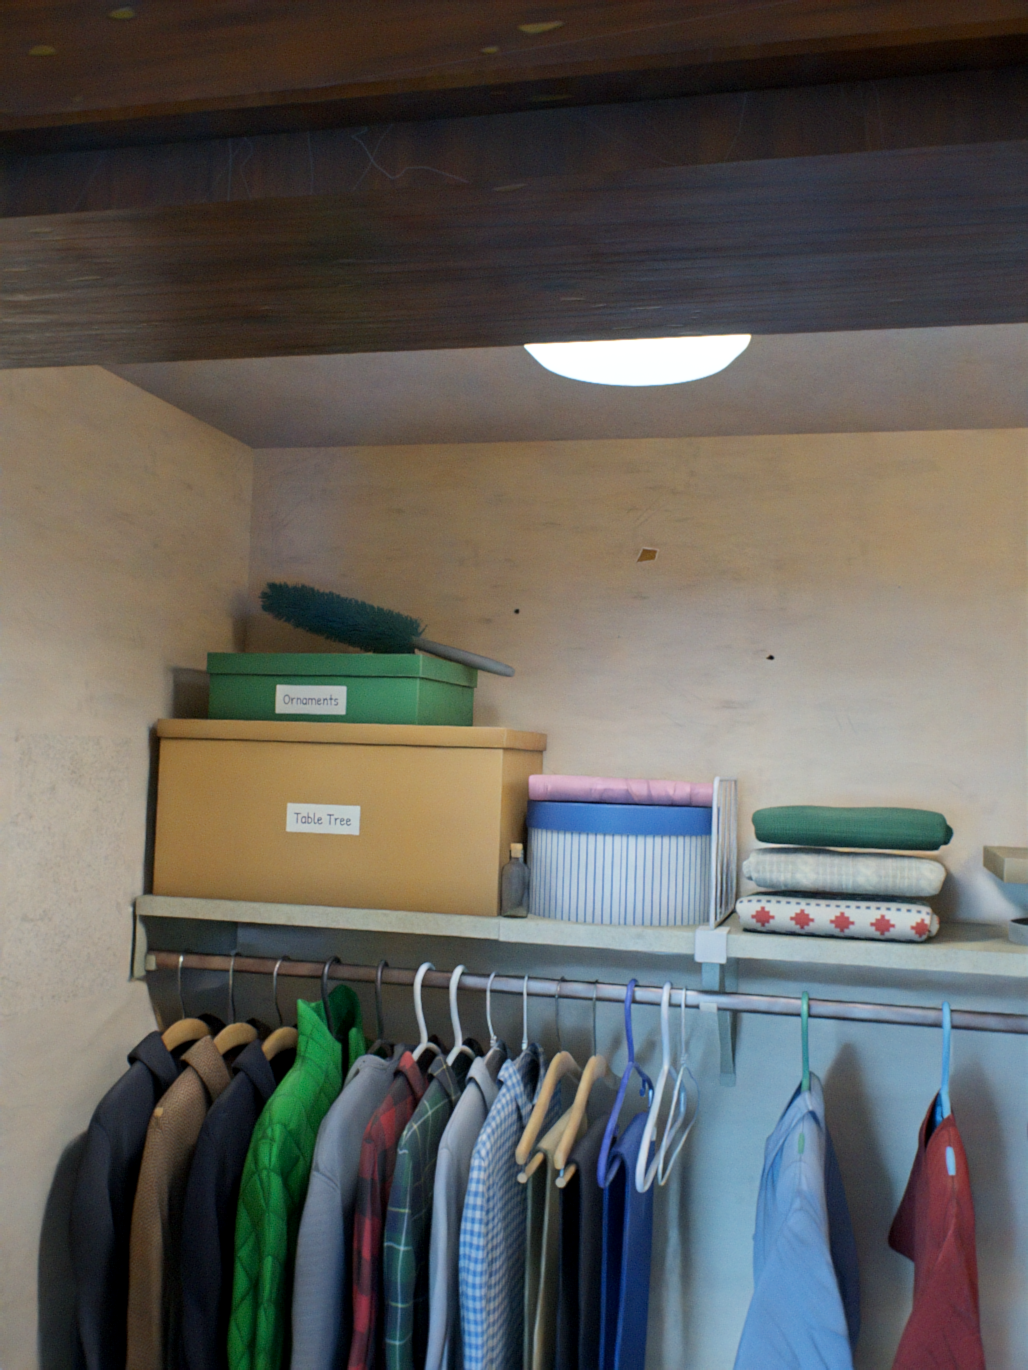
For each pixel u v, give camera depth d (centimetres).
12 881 171.1
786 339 166.1
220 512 224.0
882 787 205.8
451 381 189.5
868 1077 203.7
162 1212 174.8
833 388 186.5
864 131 27.9
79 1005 186.3
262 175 31.3
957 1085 200.5
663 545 216.6
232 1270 177.2
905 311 37.4
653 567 216.8
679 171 29.1
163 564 206.2
